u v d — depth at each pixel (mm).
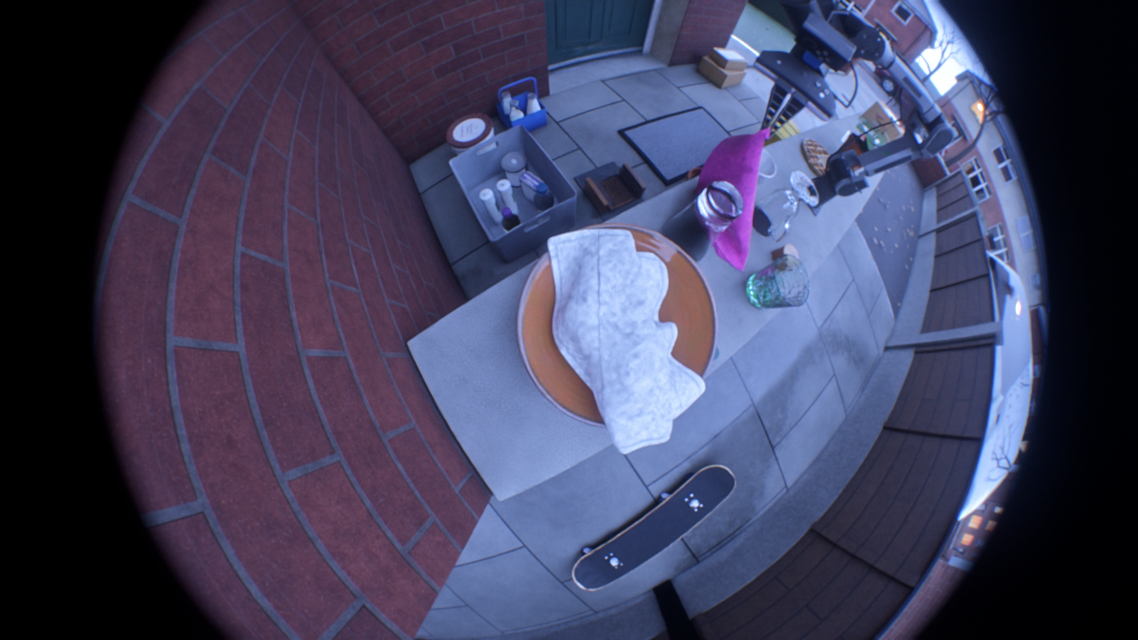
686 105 1229
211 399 61
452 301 823
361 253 393
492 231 1062
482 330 411
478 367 402
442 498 263
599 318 317
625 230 352
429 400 389
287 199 216
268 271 164
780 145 495
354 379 247
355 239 388
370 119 736
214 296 86
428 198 1103
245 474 63
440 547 197
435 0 444
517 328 337
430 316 587
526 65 958
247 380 103
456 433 383
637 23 1061
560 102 1208
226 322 96
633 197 1100
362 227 432
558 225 979
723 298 423
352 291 323
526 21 713
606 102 1212
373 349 315
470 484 341
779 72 180
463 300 964
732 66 1124
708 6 798
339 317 269
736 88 1299
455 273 1044
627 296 323
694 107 1229
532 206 1081
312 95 305
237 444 69
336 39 353
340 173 397
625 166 1029
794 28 133
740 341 411
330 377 209
